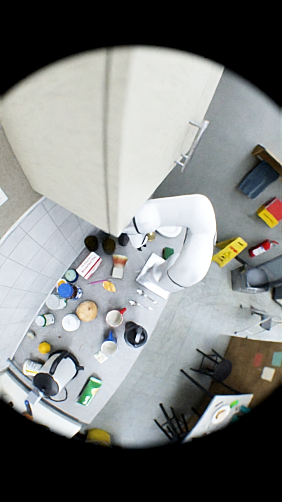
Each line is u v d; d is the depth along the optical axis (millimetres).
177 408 804
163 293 664
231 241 1590
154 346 1237
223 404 409
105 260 717
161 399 885
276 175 648
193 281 260
